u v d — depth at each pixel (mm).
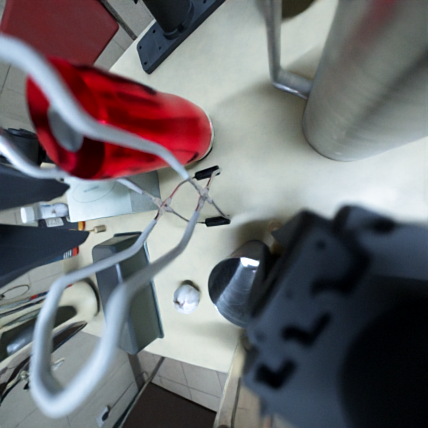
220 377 1167
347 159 158
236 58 210
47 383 52
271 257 111
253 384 52
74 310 360
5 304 291
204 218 256
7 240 109
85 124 51
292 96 185
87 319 388
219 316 260
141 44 270
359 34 59
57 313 331
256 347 51
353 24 59
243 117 214
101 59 1042
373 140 103
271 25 98
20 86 1047
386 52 54
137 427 444
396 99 65
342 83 81
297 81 150
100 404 1243
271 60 125
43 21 415
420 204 143
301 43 175
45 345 64
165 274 307
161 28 248
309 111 142
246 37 201
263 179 210
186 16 217
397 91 62
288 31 179
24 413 902
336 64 79
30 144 318
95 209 274
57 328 322
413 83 56
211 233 253
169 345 324
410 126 77
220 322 261
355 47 63
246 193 222
